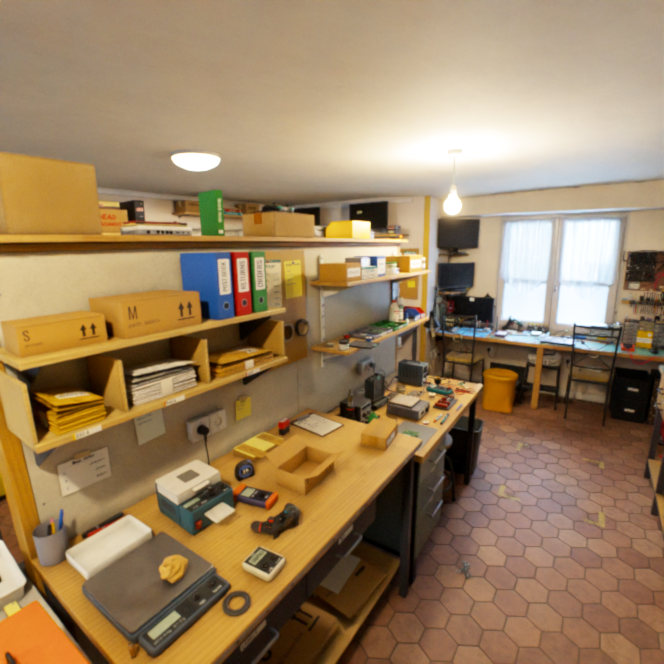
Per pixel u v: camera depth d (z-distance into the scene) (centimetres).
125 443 128.3
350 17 96.4
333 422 193.7
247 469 146.6
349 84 138.2
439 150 236.5
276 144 218.0
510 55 116.1
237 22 97.5
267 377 183.5
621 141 211.5
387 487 198.5
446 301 510.5
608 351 367.1
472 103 157.3
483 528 241.5
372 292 260.3
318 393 220.5
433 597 193.4
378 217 438.7
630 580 197.1
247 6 90.8
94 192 108.1
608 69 123.7
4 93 133.1
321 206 507.0
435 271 466.5
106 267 117.1
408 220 444.9
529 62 120.5
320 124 183.8
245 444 168.0
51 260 104.5
